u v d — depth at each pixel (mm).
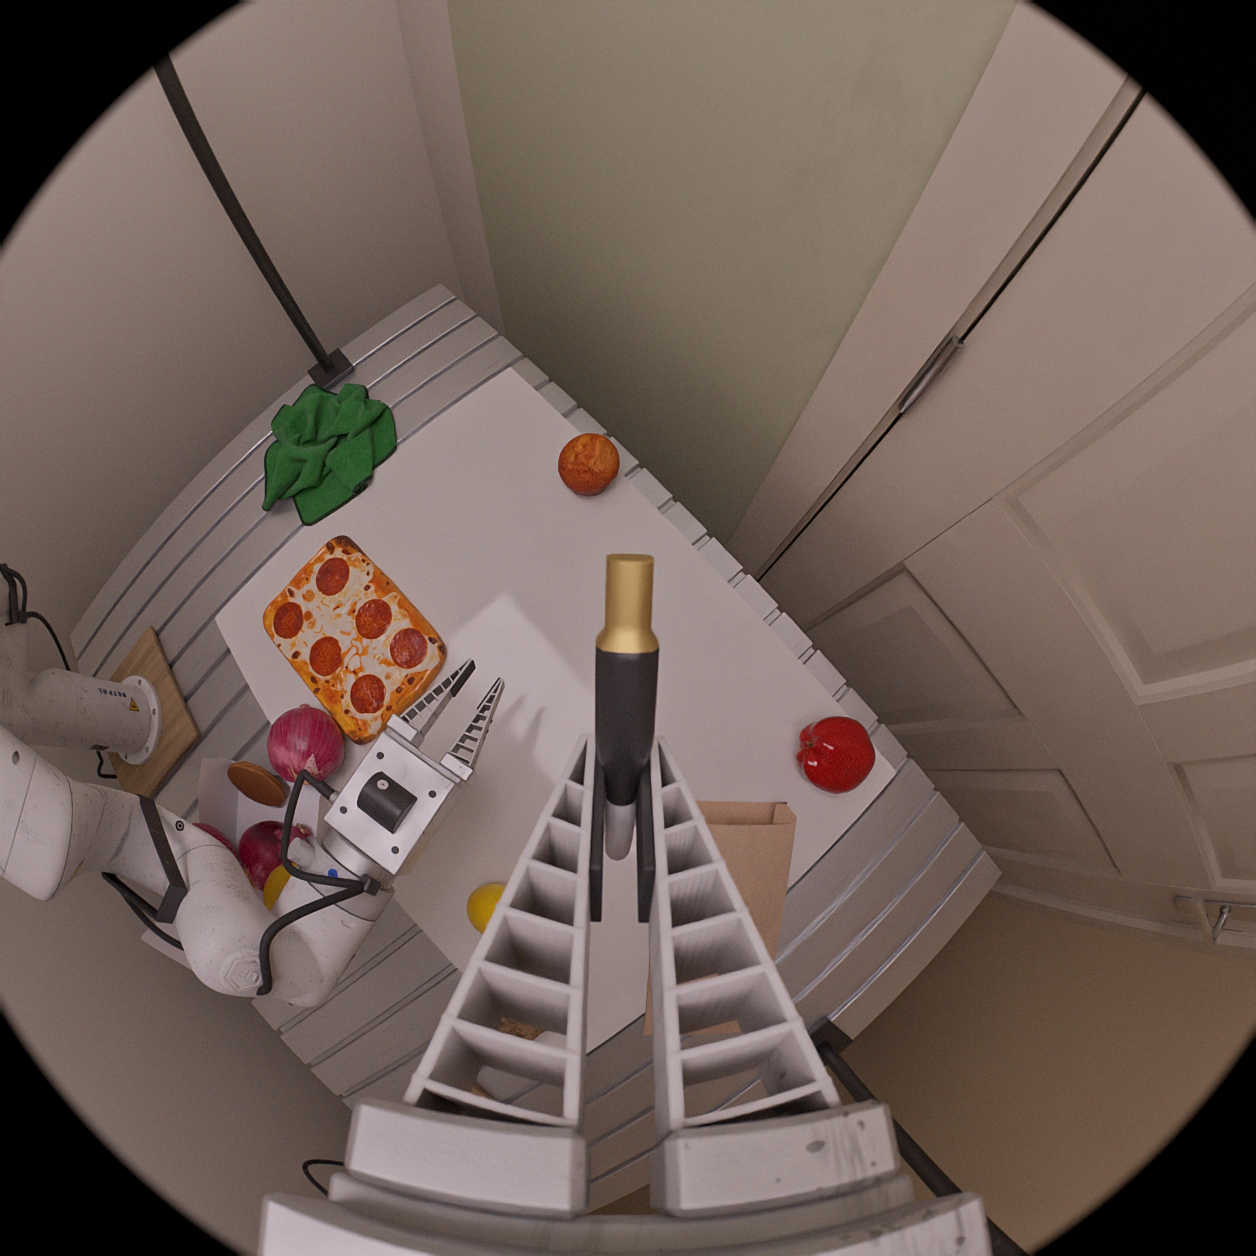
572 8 252
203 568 593
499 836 547
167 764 522
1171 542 260
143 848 256
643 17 235
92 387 468
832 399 465
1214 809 309
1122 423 253
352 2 261
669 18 226
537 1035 460
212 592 587
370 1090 458
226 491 619
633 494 639
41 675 343
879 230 299
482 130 497
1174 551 261
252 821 527
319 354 612
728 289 475
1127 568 314
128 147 225
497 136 492
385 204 665
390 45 378
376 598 581
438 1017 495
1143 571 299
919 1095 603
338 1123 603
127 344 479
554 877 77
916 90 179
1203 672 283
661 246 491
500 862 541
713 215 405
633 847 553
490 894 481
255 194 468
